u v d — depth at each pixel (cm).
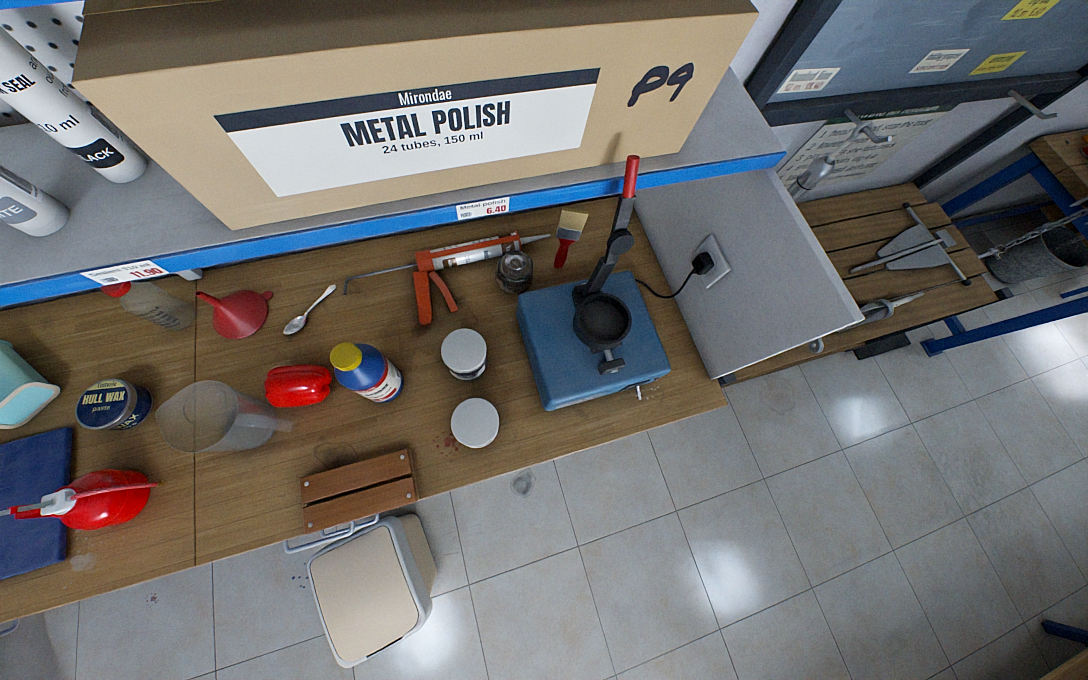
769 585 154.6
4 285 38.8
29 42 41.3
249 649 130.0
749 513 164.0
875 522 168.1
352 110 34.8
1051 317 155.9
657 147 53.0
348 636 98.4
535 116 41.8
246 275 85.5
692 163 55.0
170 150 32.9
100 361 75.6
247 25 29.8
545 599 145.0
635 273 96.3
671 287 95.1
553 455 78.6
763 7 64.8
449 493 154.7
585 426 81.4
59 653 123.4
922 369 199.0
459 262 88.9
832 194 146.4
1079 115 140.3
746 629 148.1
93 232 41.9
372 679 130.8
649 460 167.7
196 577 135.5
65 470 66.9
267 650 130.4
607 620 144.6
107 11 28.9
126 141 43.2
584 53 36.5
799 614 151.9
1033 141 148.0
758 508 165.2
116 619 128.5
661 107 46.1
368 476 70.9
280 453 73.3
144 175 45.2
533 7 34.2
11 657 121.4
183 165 34.5
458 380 82.0
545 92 39.3
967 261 139.2
